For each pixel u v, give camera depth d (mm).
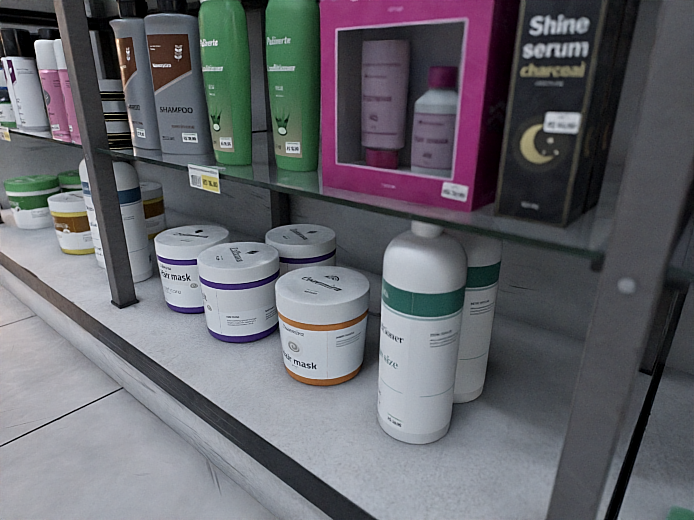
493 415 537
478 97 326
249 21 964
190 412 631
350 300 544
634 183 249
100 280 890
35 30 1336
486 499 428
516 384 593
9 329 966
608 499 429
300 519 517
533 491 437
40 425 698
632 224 255
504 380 601
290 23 455
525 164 321
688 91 224
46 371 828
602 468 305
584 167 319
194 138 616
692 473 459
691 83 222
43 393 770
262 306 670
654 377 625
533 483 446
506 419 531
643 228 252
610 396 289
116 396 764
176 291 748
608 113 336
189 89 594
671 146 234
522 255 723
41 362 854
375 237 905
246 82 514
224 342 682
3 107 1011
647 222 250
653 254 252
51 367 840
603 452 302
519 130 317
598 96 302
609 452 299
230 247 716
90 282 880
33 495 580
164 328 719
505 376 609
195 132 614
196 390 576
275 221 1030
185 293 746
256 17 948
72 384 793
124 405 743
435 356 452
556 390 582
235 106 517
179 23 566
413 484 443
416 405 472
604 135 343
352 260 962
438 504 422
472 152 340
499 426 520
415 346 448
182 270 730
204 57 517
